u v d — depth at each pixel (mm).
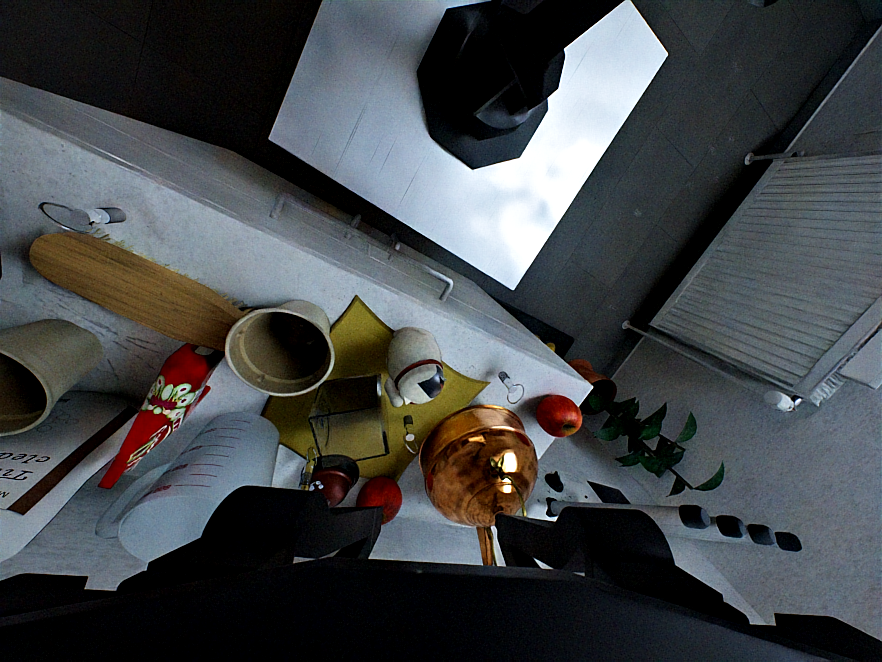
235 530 67
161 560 55
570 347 1525
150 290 283
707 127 1271
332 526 87
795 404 948
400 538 536
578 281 1418
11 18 743
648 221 1380
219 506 70
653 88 1159
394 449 479
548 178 561
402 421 462
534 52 323
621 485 1212
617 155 1228
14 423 272
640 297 1541
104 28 783
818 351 926
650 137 1231
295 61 893
